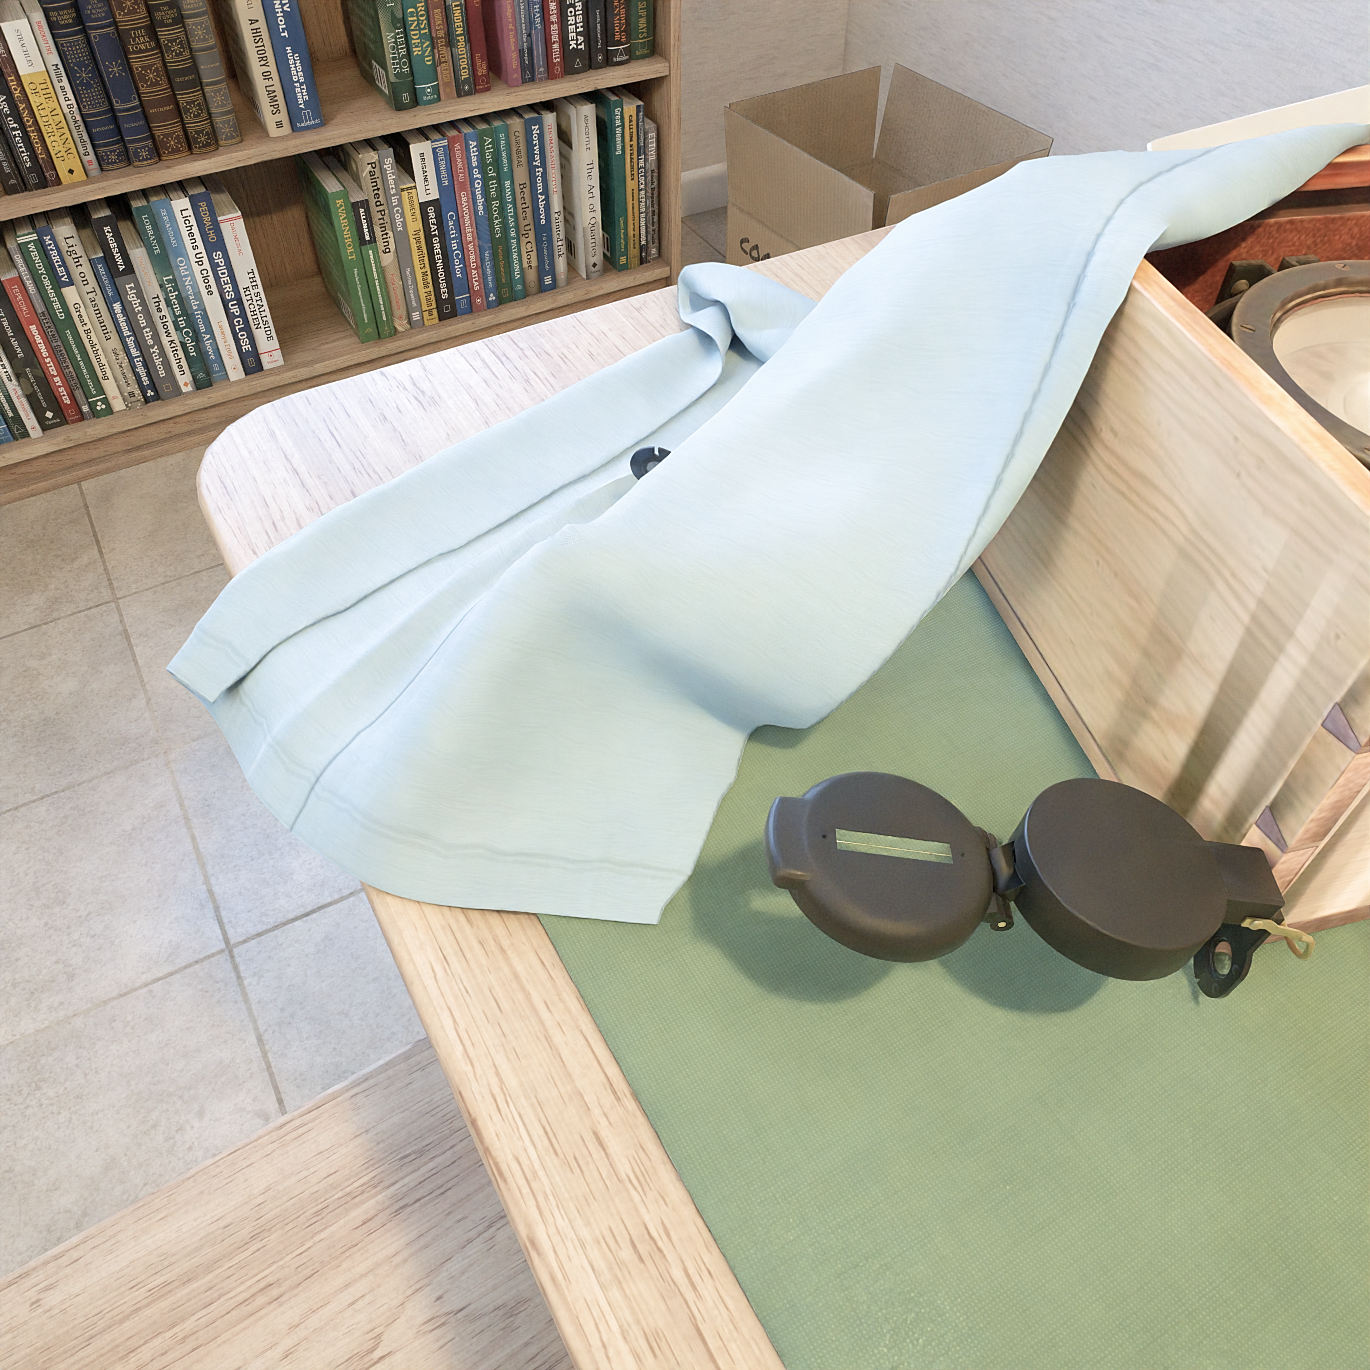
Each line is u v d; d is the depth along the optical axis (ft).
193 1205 1.915
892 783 1.017
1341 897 1.098
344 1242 1.878
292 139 5.056
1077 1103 1.043
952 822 0.997
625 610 1.171
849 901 0.915
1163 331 1.035
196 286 5.360
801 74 7.261
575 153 5.899
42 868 4.102
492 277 6.080
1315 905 1.097
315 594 1.469
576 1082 1.061
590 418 1.704
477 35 5.222
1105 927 0.912
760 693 1.210
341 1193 1.931
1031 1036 1.087
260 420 1.759
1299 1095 1.046
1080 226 1.130
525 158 5.742
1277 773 0.982
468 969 1.138
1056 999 1.112
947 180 4.972
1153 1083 1.055
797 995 1.111
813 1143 1.014
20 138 4.569
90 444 5.564
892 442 1.234
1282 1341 0.905
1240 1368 0.893
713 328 1.830
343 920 3.970
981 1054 1.074
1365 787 0.933
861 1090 1.048
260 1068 3.609
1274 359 1.121
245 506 1.619
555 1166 1.010
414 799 1.189
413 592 1.475
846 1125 1.025
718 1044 1.076
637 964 1.131
